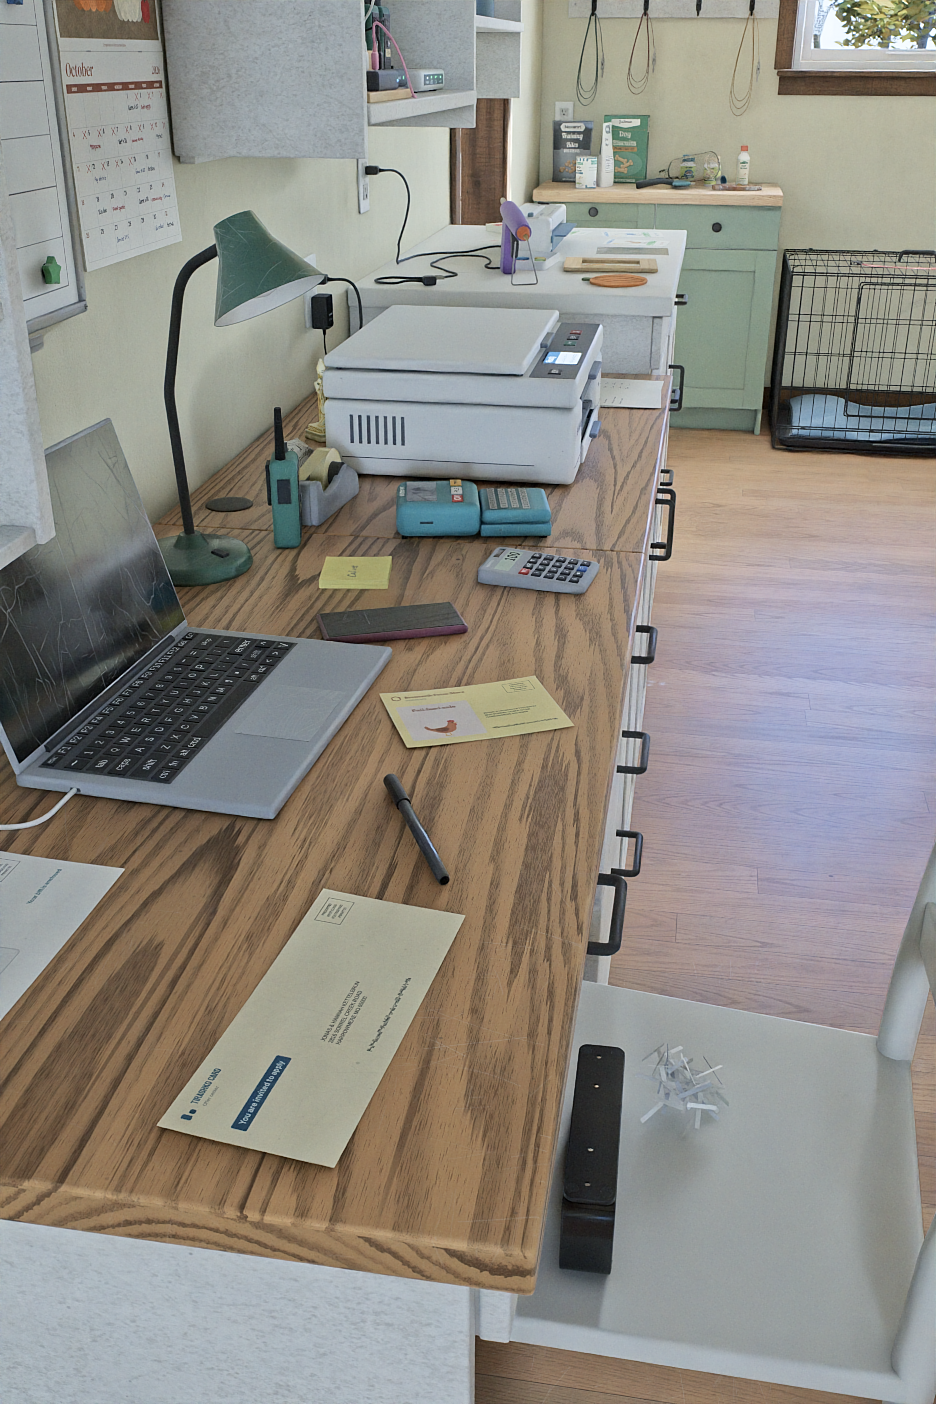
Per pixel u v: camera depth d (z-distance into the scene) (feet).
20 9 4.167
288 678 4.060
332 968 2.828
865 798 8.479
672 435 16.570
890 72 15.774
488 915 3.021
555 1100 2.489
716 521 13.514
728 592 11.727
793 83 16.088
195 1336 2.459
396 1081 2.532
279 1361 2.449
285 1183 2.302
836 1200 3.588
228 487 6.000
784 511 13.818
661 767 8.840
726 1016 4.274
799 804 8.408
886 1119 3.862
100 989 2.778
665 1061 3.924
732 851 7.909
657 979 6.811
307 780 3.580
